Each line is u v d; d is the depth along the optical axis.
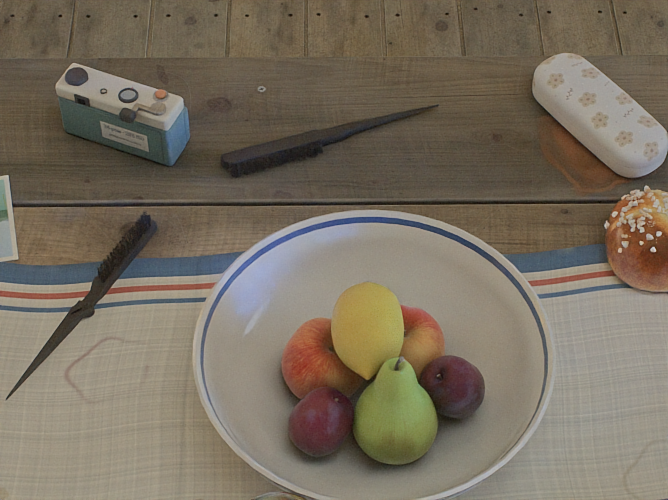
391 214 1.292
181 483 1.226
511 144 1.466
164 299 1.343
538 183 1.435
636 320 1.333
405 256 1.308
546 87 1.469
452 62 1.537
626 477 1.233
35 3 2.715
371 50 2.646
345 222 1.294
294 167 1.445
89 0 2.722
